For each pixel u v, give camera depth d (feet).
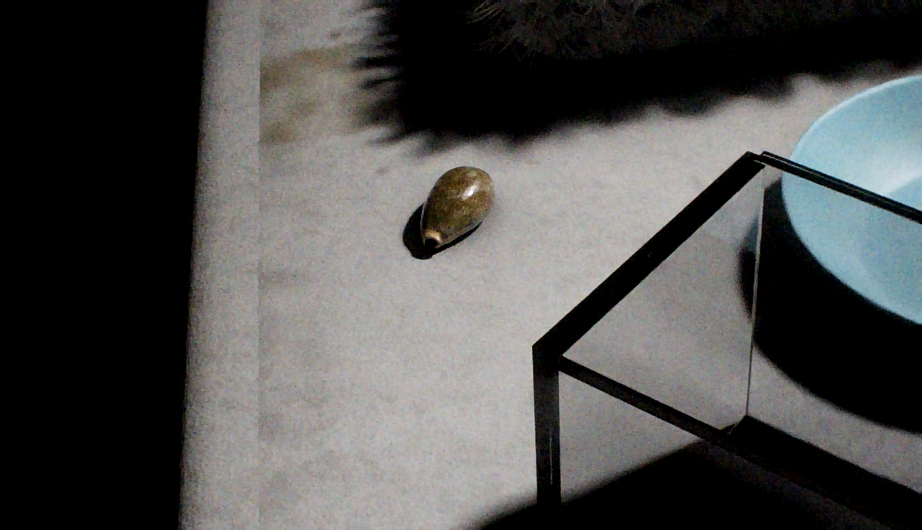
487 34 1.692
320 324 1.411
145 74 6.370
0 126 6.155
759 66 1.683
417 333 1.396
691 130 1.601
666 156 1.570
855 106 1.504
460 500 1.247
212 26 1.812
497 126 1.623
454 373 1.355
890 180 1.494
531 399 1.327
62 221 5.669
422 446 1.293
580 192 1.534
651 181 1.541
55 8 6.823
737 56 1.699
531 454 1.280
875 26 1.718
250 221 1.528
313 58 1.739
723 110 1.625
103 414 4.916
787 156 1.560
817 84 1.652
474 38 1.752
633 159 1.569
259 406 1.338
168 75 6.354
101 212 5.696
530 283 1.437
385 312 1.419
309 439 1.306
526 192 1.538
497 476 1.264
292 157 1.602
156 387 4.996
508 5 1.568
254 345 1.395
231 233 1.515
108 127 6.101
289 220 1.525
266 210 1.539
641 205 1.514
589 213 1.509
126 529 4.554
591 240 1.478
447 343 1.384
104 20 6.715
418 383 1.349
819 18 1.680
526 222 1.504
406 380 1.352
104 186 5.813
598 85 1.670
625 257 1.458
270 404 1.339
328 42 1.762
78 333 5.208
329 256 1.481
